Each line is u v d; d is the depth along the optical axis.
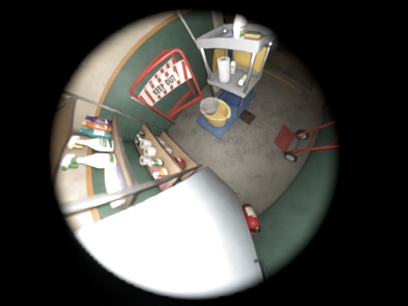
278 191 0.681
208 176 0.698
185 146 1.270
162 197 0.210
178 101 1.123
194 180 0.455
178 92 0.982
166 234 0.118
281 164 0.701
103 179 0.338
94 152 0.378
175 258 0.076
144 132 0.861
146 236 0.089
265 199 0.750
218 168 1.056
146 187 0.259
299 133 0.507
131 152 0.801
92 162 0.192
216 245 0.145
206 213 0.267
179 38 0.330
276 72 0.618
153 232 0.106
